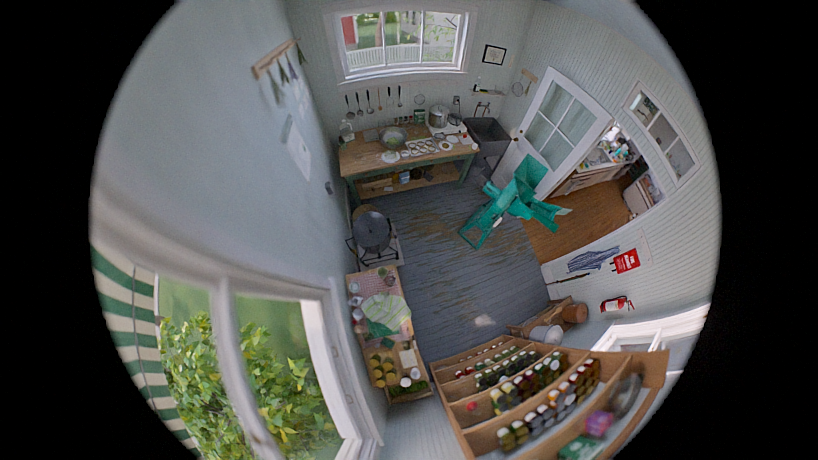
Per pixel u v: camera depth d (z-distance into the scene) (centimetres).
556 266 187.2
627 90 45.2
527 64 138.3
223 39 21.2
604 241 112.3
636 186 220.2
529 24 96.4
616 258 95.1
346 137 191.2
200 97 22.5
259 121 58.4
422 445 59.8
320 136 164.4
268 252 57.0
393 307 135.1
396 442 66.2
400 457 49.1
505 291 207.9
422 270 222.7
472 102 205.1
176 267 20.8
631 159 228.3
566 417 34.0
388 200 265.5
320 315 94.5
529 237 239.6
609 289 102.9
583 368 49.8
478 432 46.2
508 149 218.8
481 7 88.1
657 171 43.5
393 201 264.8
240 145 46.2
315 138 146.2
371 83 156.6
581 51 66.5
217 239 31.5
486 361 138.8
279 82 74.9
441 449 52.2
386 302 137.9
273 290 58.6
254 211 52.9
